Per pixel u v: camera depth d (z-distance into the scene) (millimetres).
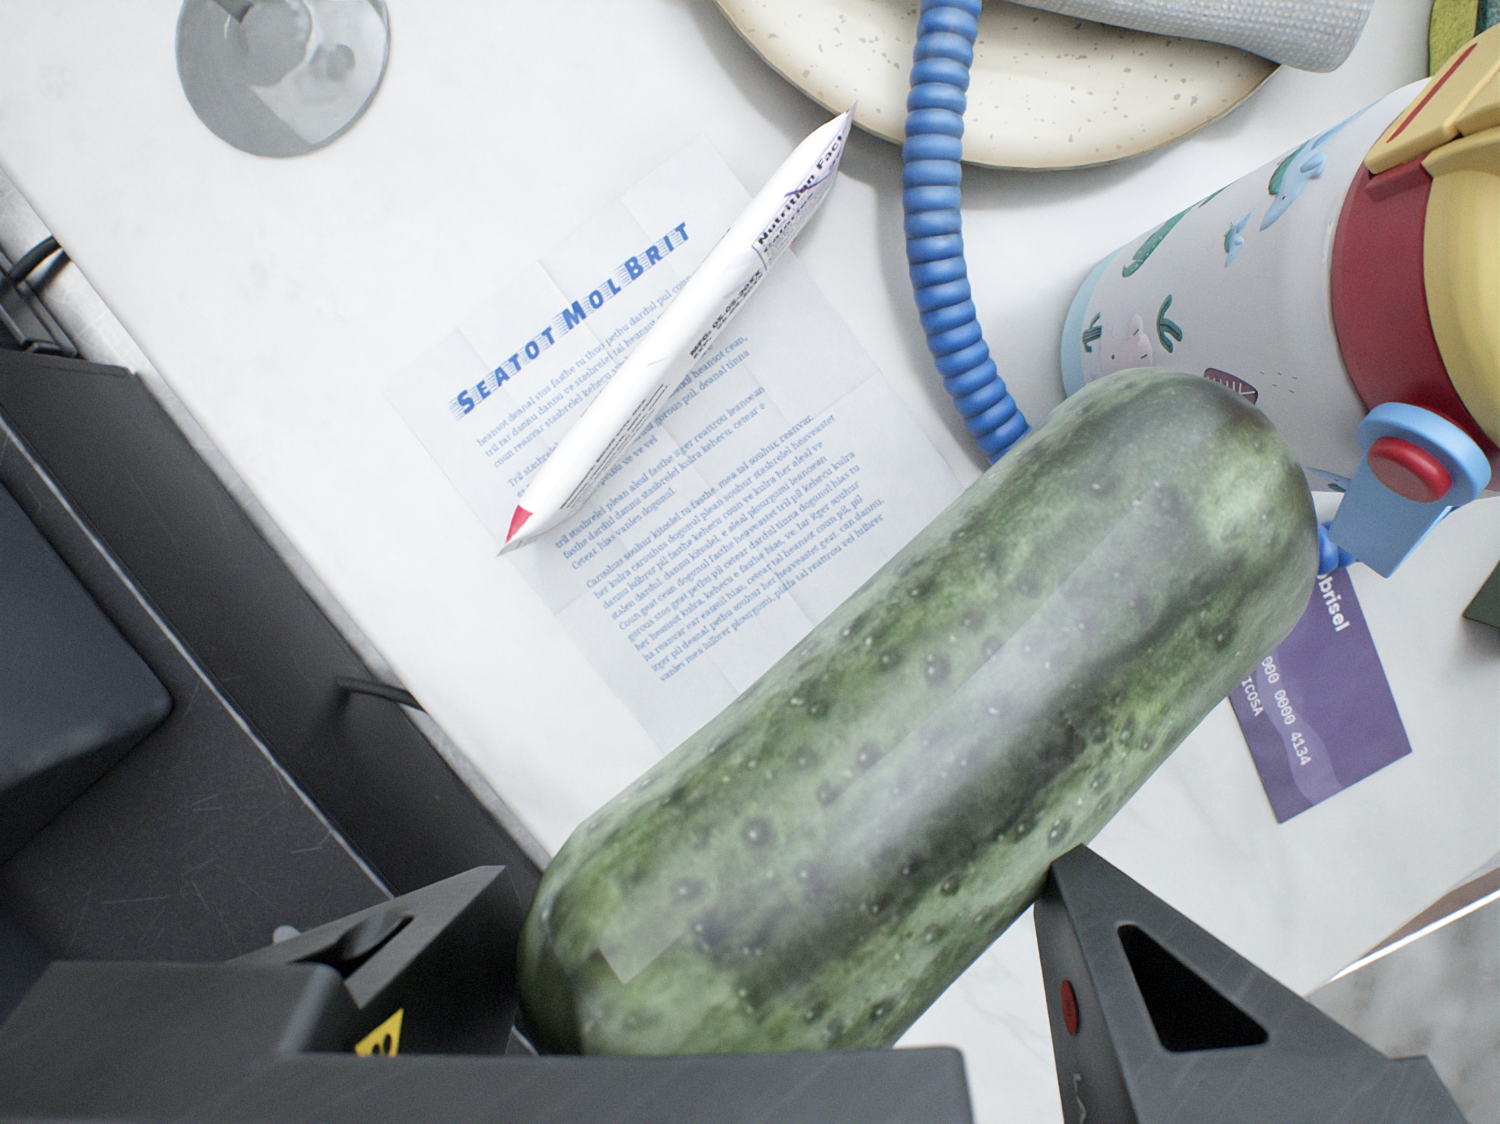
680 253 260
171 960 322
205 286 261
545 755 284
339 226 259
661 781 112
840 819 103
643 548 273
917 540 125
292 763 317
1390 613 278
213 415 267
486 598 276
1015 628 108
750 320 263
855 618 116
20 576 272
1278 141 256
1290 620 122
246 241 259
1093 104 238
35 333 363
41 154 254
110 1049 70
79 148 254
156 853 315
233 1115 64
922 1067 64
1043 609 109
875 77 236
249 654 336
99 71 250
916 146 222
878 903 103
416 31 250
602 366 265
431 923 101
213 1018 72
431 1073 67
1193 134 255
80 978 77
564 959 101
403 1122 63
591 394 266
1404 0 249
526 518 229
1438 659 281
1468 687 282
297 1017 72
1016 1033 300
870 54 237
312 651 377
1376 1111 78
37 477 294
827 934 101
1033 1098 304
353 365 265
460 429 268
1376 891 293
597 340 264
